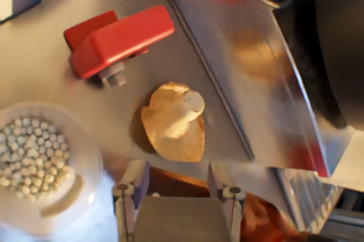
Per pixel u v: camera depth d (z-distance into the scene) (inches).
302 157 12.59
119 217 4.57
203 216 2.59
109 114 11.25
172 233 2.31
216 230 2.36
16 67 9.12
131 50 8.31
